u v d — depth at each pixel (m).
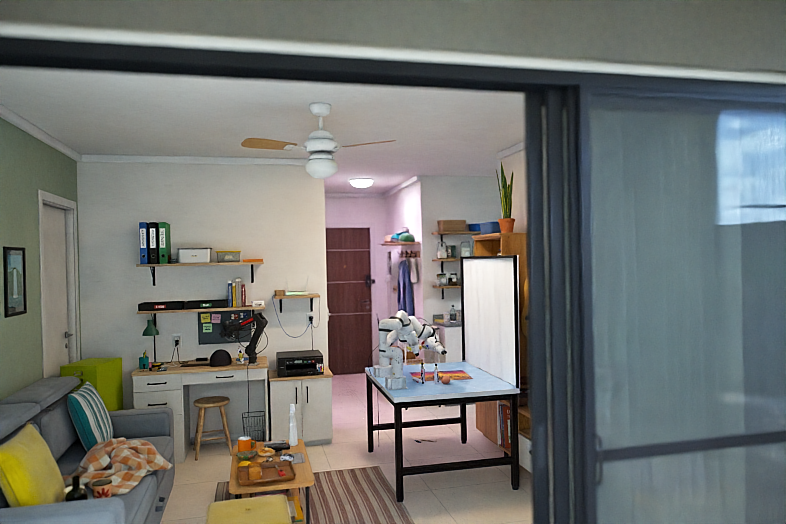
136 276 5.076
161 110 3.595
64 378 3.713
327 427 5.064
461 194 6.728
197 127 4.063
